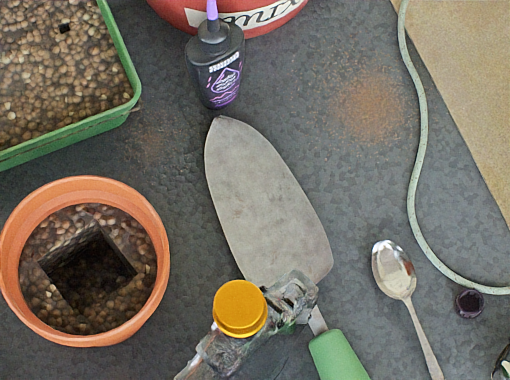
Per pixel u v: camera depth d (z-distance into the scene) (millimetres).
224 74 821
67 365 804
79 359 806
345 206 845
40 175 854
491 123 865
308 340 810
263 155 844
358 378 769
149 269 755
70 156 860
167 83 880
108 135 865
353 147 861
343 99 875
